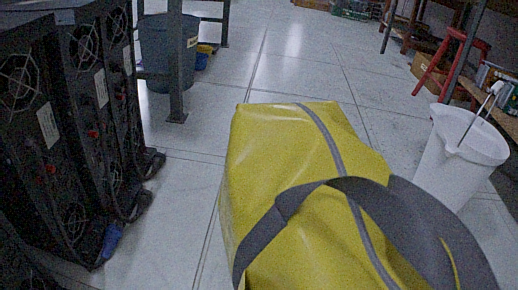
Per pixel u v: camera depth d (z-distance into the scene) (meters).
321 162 0.414
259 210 0.393
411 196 0.317
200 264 0.602
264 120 0.483
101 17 0.465
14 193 0.392
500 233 0.730
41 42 0.355
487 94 0.948
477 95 0.914
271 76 1.426
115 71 0.595
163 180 0.790
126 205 0.666
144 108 1.073
